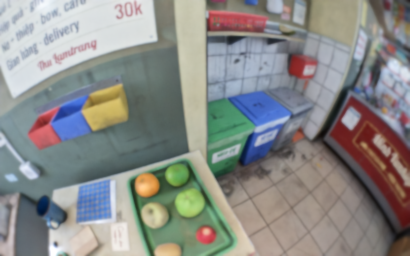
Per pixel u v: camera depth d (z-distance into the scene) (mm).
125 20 297
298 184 1248
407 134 429
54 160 442
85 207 391
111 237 330
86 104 343
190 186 482
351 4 548
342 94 1285
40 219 482
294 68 1348
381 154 770
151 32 349
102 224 359
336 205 978
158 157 689
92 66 339
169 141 652
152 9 306
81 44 279
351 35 741
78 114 307
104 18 267
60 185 531
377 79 1902
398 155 543
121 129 514
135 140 573
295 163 1445
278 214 1055
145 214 343
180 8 337
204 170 534
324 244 733
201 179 477
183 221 390
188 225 380
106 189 458
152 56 402
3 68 144
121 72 392
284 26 1008
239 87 1389
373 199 836
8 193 340
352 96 1055
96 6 234
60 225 312
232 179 1367
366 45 918
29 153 355
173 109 556
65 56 273
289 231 919
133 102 471
